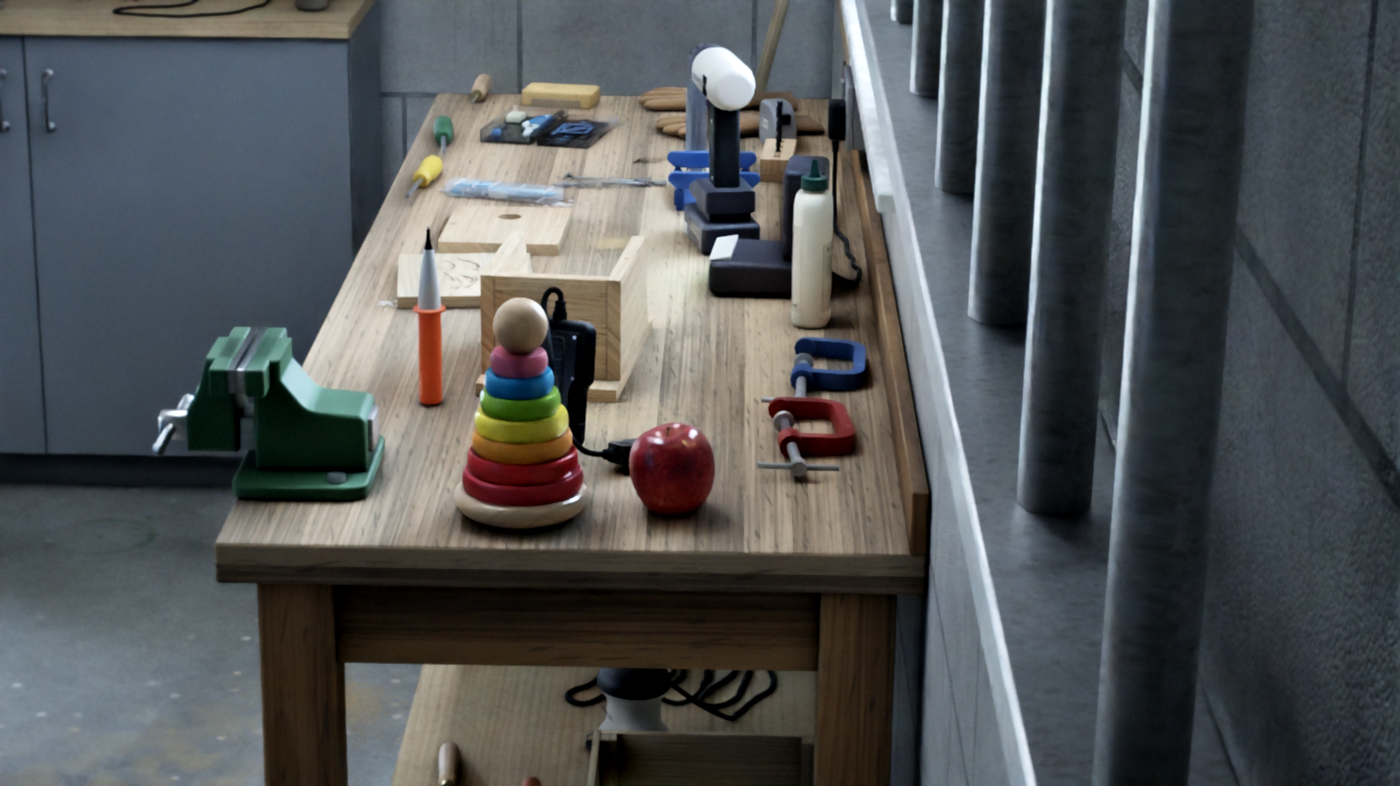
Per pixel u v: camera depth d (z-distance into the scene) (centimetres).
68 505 535.9
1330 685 86.9
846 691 269.3
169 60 515.6
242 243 525.6
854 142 377.4
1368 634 81.8
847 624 267.2
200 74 516.3
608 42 558.1
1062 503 107.2
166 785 422.9
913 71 179.3
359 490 275.2
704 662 270.4
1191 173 77.8
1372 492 81.6
